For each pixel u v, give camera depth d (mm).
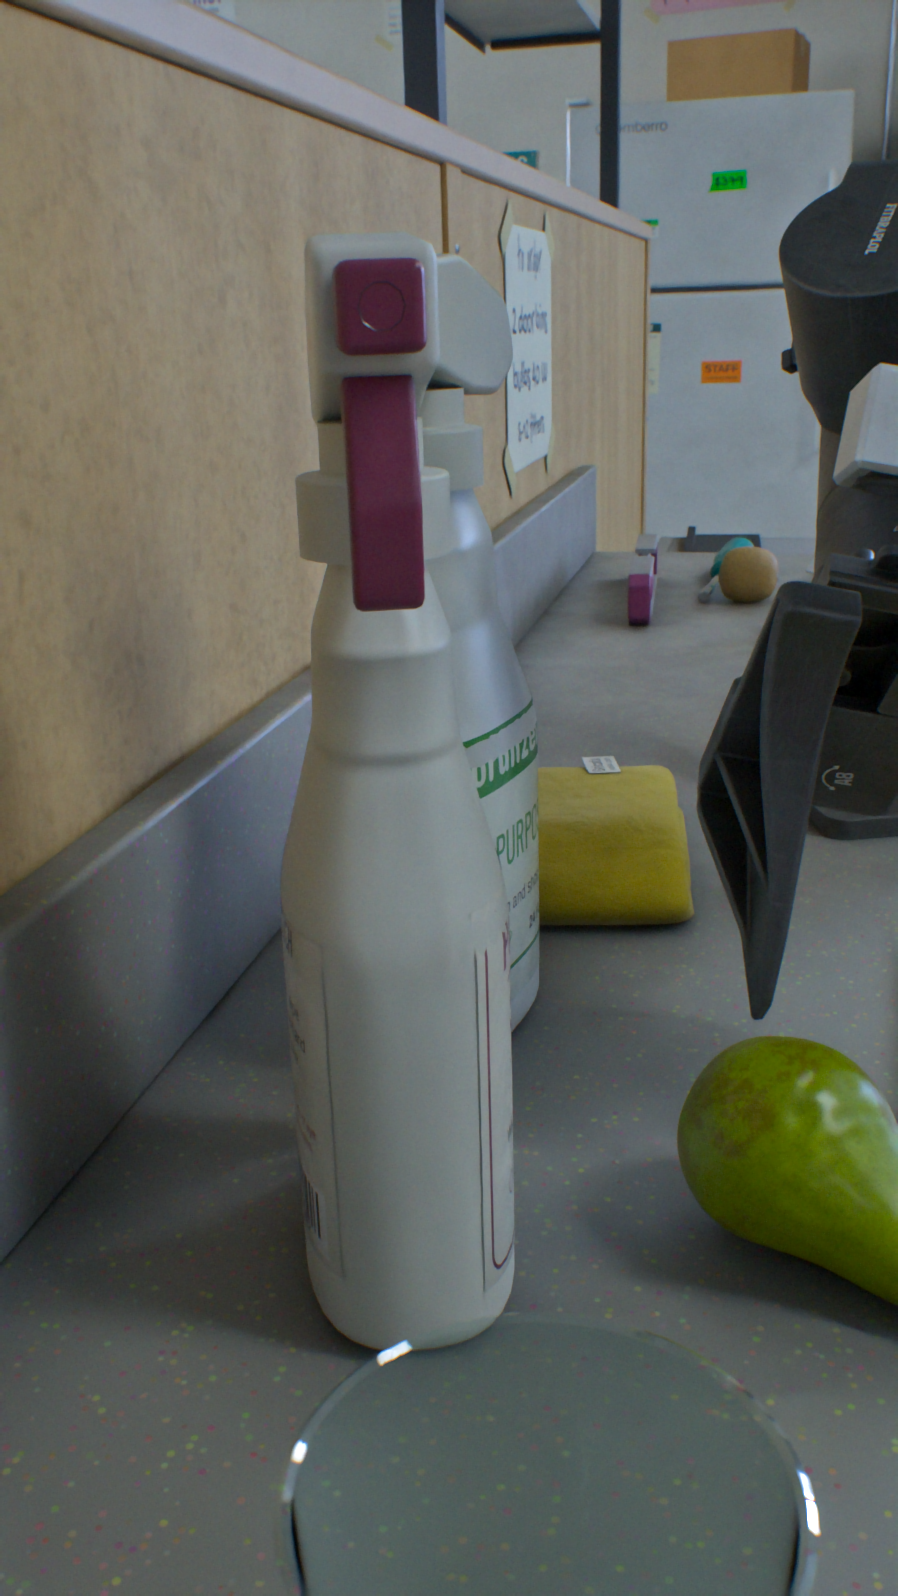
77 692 462
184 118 519
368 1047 320
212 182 546
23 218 416
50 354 435
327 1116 333
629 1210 406
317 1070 331
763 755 386
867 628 407
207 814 514
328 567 327
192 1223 406
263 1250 393
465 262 432
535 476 1257
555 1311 366
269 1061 493
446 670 320
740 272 3833
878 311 383
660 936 581
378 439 283
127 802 487
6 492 414
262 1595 287
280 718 585
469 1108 330
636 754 817
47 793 446
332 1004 320
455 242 912
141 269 491
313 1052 330
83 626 464
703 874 642
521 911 494
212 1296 376
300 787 344
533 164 4601
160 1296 376
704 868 649
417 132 808
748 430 3962
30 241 420
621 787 673
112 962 445
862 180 409
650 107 3753
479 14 2008
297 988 331
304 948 323
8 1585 291
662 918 579
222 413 567
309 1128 343
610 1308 366
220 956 533
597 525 1672
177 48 500
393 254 272
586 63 4470
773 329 3860
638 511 2108
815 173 3711
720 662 1020
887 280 380
